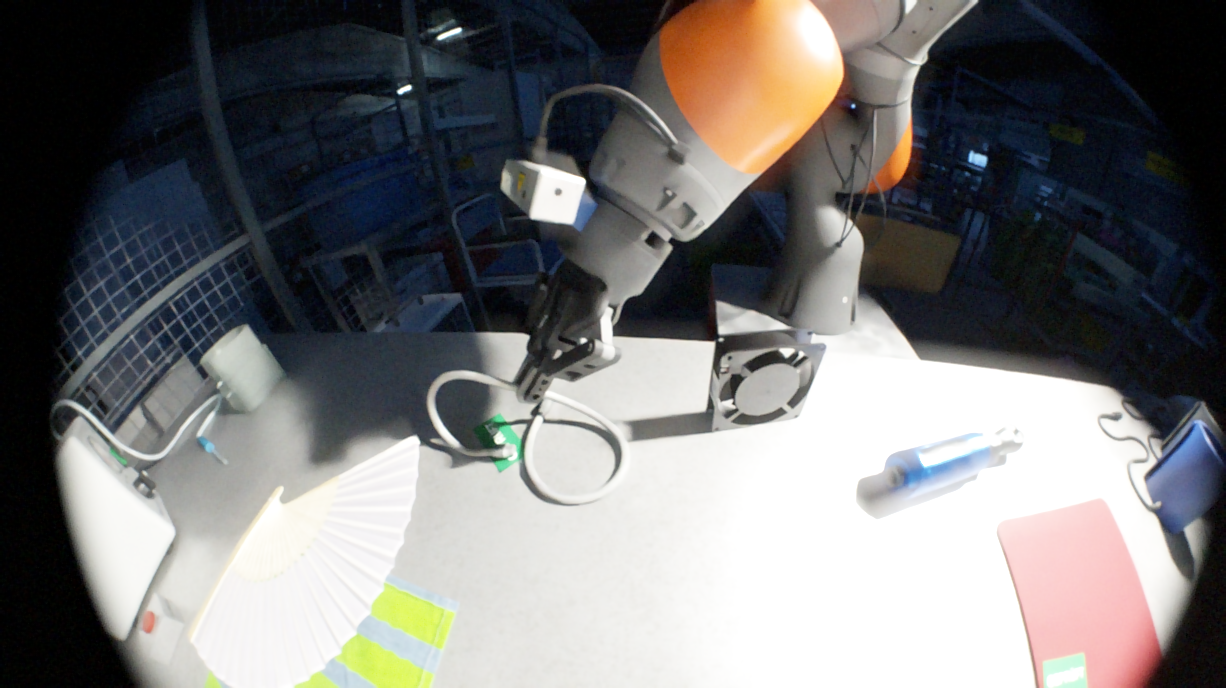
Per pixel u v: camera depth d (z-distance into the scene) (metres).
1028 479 0.207
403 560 0.206
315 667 0.122
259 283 3.095
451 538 0.224
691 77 0.142
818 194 0.496
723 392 0.283
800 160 0.473
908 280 1.471
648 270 0.221
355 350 0.441
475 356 0.403
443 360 0.401
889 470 0.223
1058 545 0.145
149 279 0.877
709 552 0.216
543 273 0.275
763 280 0.818
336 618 0.155
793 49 0.126
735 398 0.270
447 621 0.174
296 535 0.197
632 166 0.172
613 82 4.682
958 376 0.332
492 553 0.217
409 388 0.362
